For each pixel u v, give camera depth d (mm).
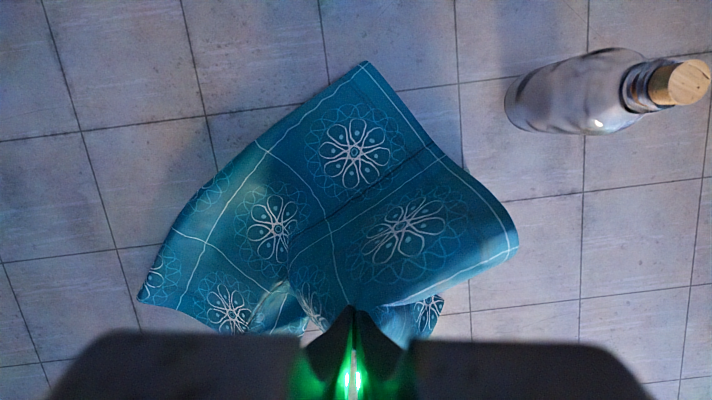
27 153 213
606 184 223
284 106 209
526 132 215
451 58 204
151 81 204
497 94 209
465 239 135
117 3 195
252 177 208
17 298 235
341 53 202
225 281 224
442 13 198
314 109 197
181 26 198
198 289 233
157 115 209
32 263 229
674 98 113
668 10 200
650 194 225
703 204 227
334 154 207
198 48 201
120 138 212
